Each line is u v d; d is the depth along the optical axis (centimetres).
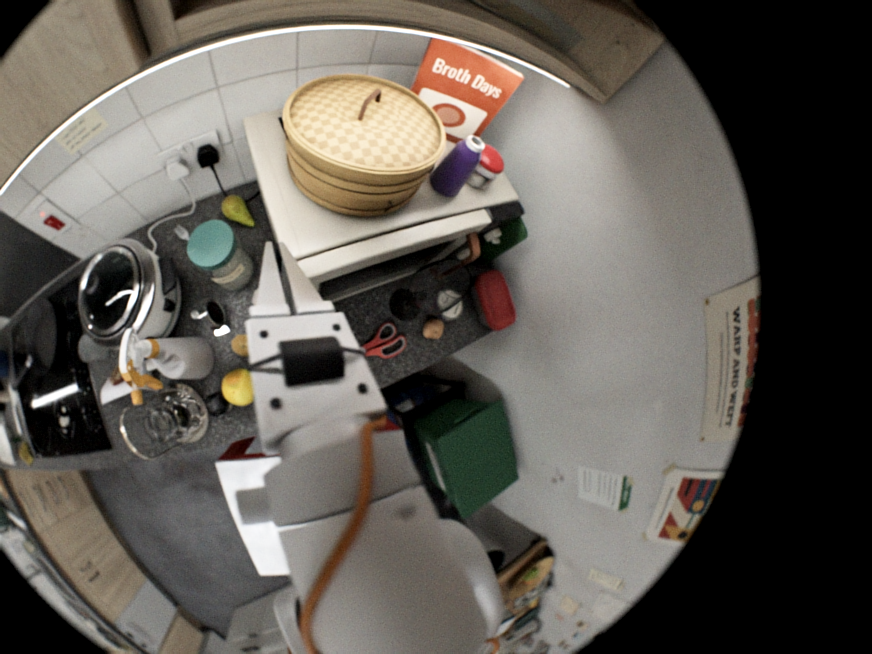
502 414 70.3
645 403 23.5
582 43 12.2
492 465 66.4
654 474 15.6
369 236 33.6
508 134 42.3
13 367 36.7
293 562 6.5
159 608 56.5
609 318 33.0
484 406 74.0
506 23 12.0
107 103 21.0
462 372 99.5
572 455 45.2
